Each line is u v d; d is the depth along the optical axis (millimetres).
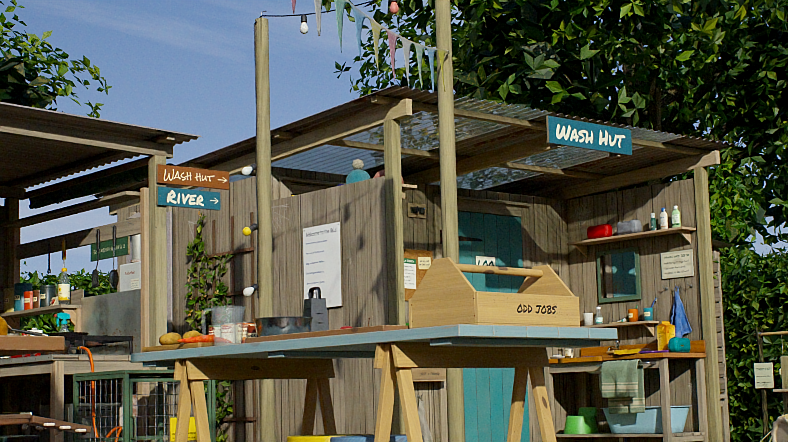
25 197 8713
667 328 9742
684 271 9890
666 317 9999
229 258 9020
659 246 10089
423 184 9823
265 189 6866
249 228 6792
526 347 4463
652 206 10162
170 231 9566
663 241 10065
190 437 6606
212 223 9231
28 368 7202
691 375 9800
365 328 4213
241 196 9014
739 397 11780
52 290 8089
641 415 9594
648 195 10197
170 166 7420
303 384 8382
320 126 8551
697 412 9740
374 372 7897
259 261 6828
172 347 5056
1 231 8856
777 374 11466
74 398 6759
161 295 7309
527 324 4130
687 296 9871
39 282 12620
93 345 7347
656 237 10116
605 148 8831
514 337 4029
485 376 9978
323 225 8312
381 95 7904
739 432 11745
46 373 7778
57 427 3304
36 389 8347
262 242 6830
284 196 8968
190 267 9342
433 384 9663
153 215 7357
